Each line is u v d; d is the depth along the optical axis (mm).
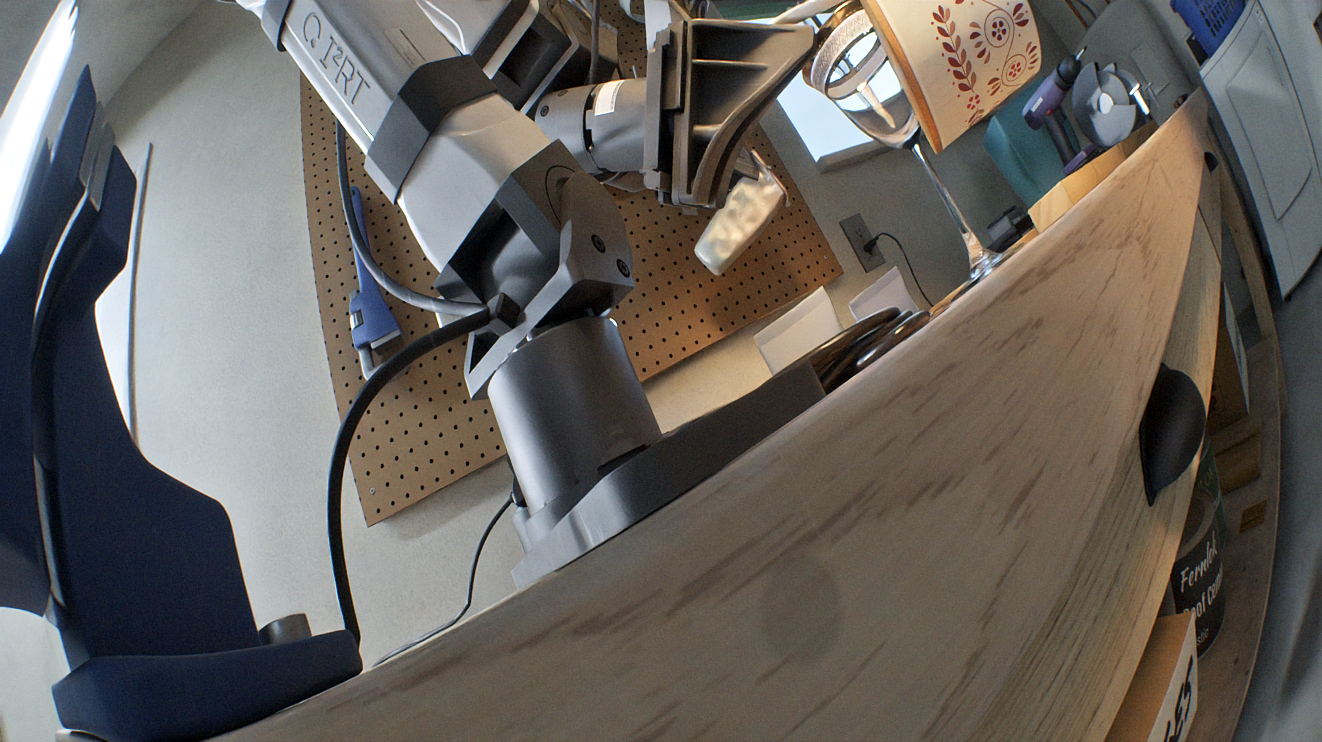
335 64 158
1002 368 72
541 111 325
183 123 671
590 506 106
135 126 615
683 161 283
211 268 622
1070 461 71
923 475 62
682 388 783
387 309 636
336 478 135
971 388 69
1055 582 62
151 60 672
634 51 969
